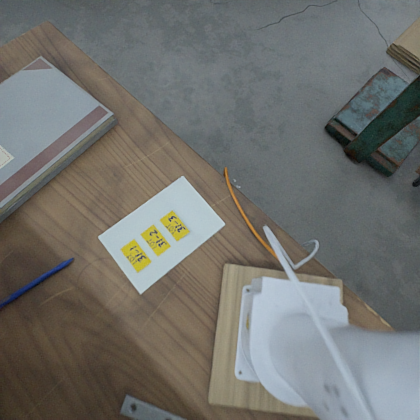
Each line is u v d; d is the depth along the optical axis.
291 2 1.872
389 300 1.277
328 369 0.169
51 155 0.443
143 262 0.421
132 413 0.358
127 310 0.401
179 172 0.477
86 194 0.453
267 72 1.662
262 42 1.737
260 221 0.458
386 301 1.275
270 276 0.413
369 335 0.172
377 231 1.382
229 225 0.452
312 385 0.187
